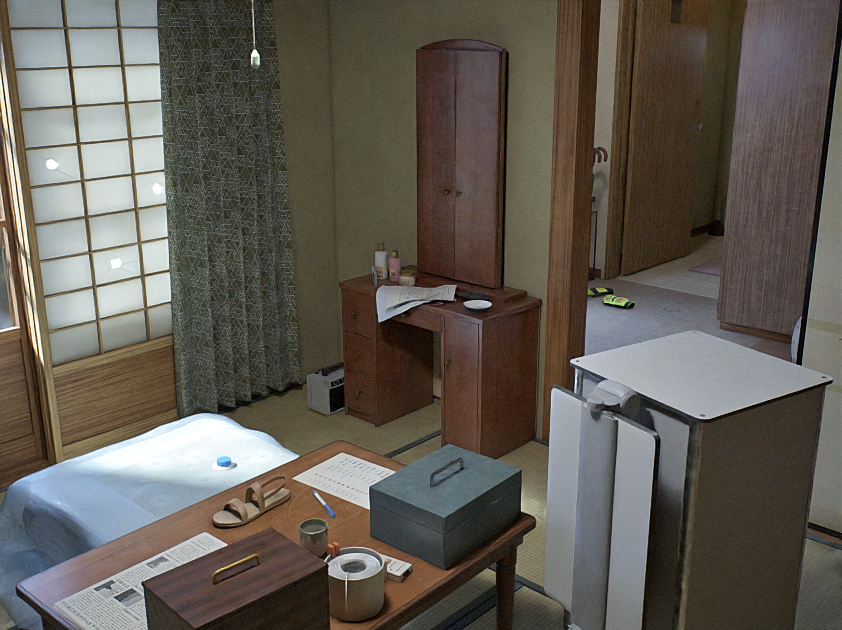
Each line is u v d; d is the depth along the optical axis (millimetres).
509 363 3671
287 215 4146
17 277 3543
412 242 4183
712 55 7259
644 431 1980
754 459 2114
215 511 2532
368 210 4333
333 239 4524
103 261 3686
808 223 4800
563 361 3748
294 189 4284
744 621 2257
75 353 3675
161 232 3853
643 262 6548
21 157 3341
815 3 4545
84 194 3551
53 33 3363
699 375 2199
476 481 2388
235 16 3776
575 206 3564
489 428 3657
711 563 2124
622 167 6166
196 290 3923
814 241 2994
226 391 4106
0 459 3636
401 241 4229
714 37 7225
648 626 2221
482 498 2328
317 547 2284
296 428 4030
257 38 3849
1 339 3545
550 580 2358
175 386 4040
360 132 4257
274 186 4091
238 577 1869
